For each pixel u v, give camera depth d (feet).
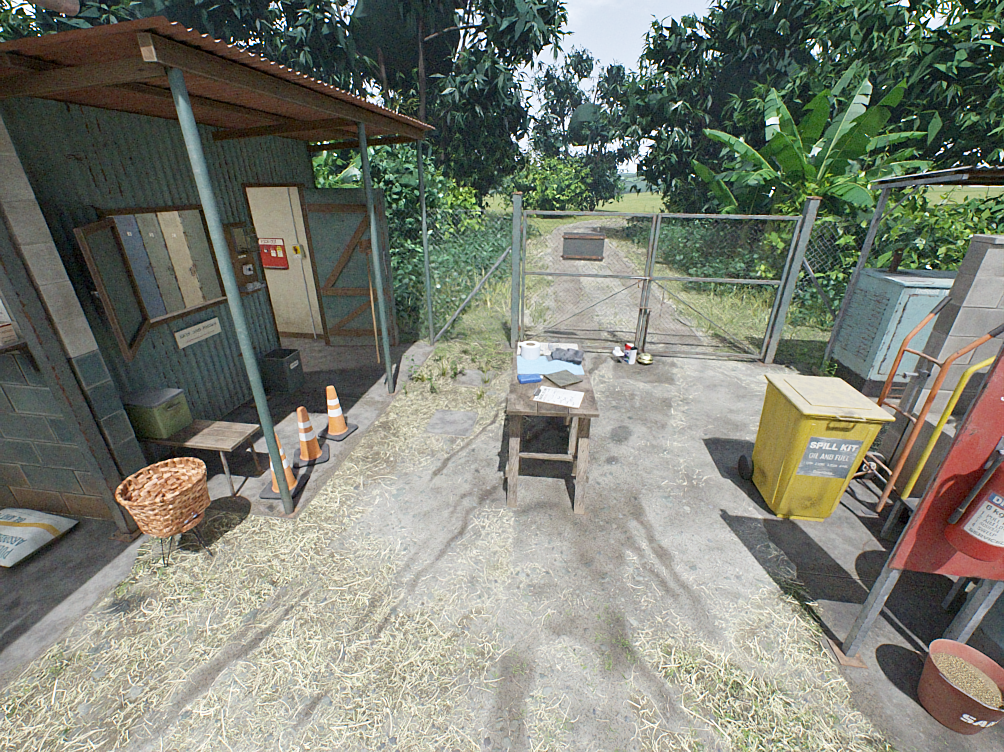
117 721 5.740
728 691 6.172
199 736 5.596
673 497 9.984
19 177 6.548
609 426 12.871
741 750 5.529
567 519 9.289
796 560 8.327
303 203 16.356
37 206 6.793
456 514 9.388
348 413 13.359
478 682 6.242
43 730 5.636
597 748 5.530
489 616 7.192
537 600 7.479
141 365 10.341
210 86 8.370
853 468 8.525
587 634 6.926
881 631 7.017
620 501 9.837
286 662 6.467
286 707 5.916
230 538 8.684
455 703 5.987
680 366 17.187
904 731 5.730
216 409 12.745
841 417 8.014
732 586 7.788
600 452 11.620
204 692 6.076
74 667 6.364
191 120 6.217
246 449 11.515
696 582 7.857
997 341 9.009
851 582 7.879
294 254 17.785
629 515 9.425
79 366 7.540
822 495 8.935
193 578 7.805
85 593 7.479
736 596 7.600
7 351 7.157
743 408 14.013
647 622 7.128
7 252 6.465
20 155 7.845
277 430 12.405
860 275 14.676
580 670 6.413
